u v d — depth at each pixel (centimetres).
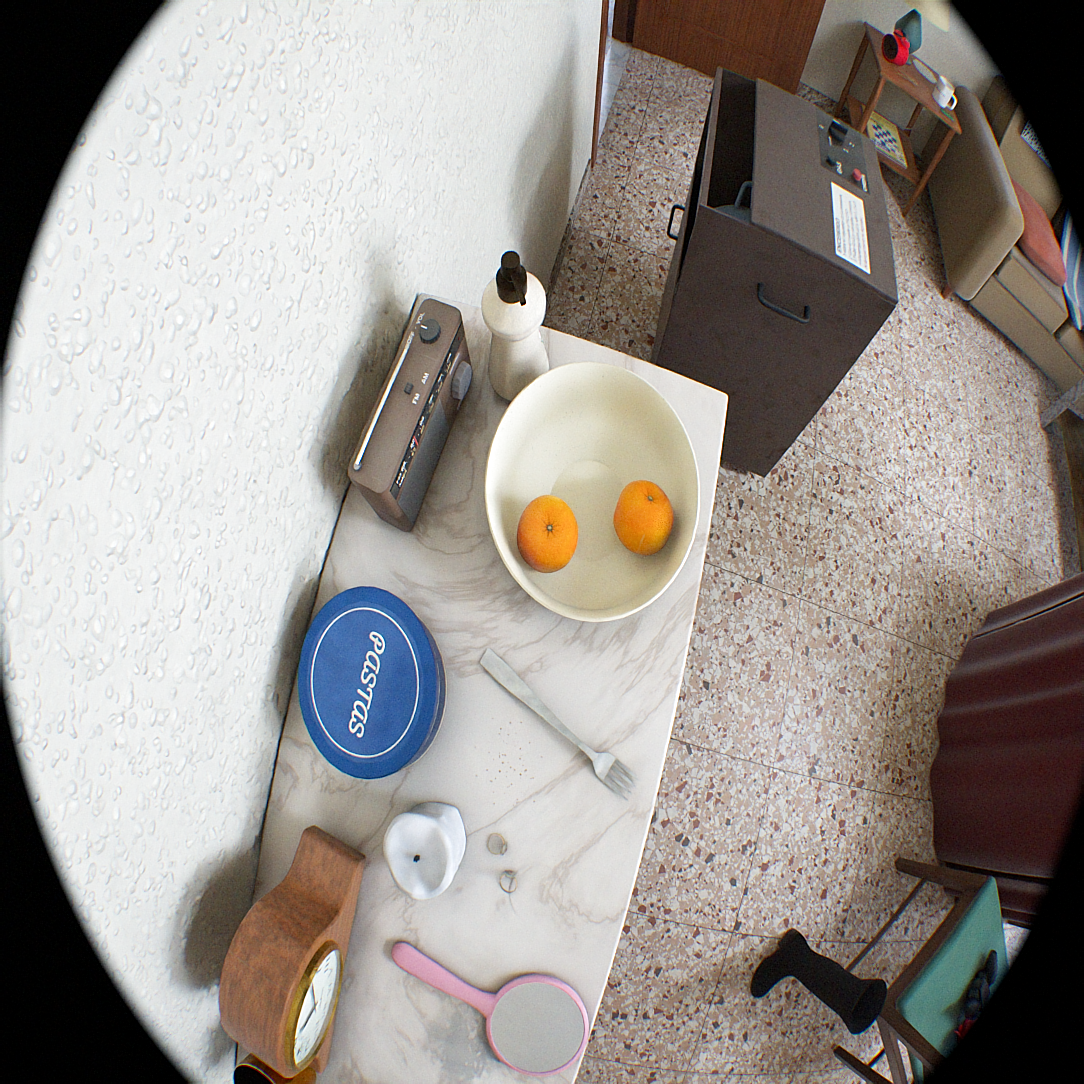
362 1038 43.2
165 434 27.6
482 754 52.2
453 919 47.8
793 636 137.4
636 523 50.7
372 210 47.9
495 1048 42.9
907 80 132.7
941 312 169.4
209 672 37.3
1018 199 124.3
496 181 83.3
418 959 45.5
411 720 46.7
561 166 129.8
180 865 33.1
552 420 58.0
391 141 46.7
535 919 48.1
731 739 130.8
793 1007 110.4
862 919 116.3
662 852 123.7
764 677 134.7
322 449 51.5
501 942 47.3
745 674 134.9
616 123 183.9
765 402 114.2
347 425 55.9
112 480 23.1
